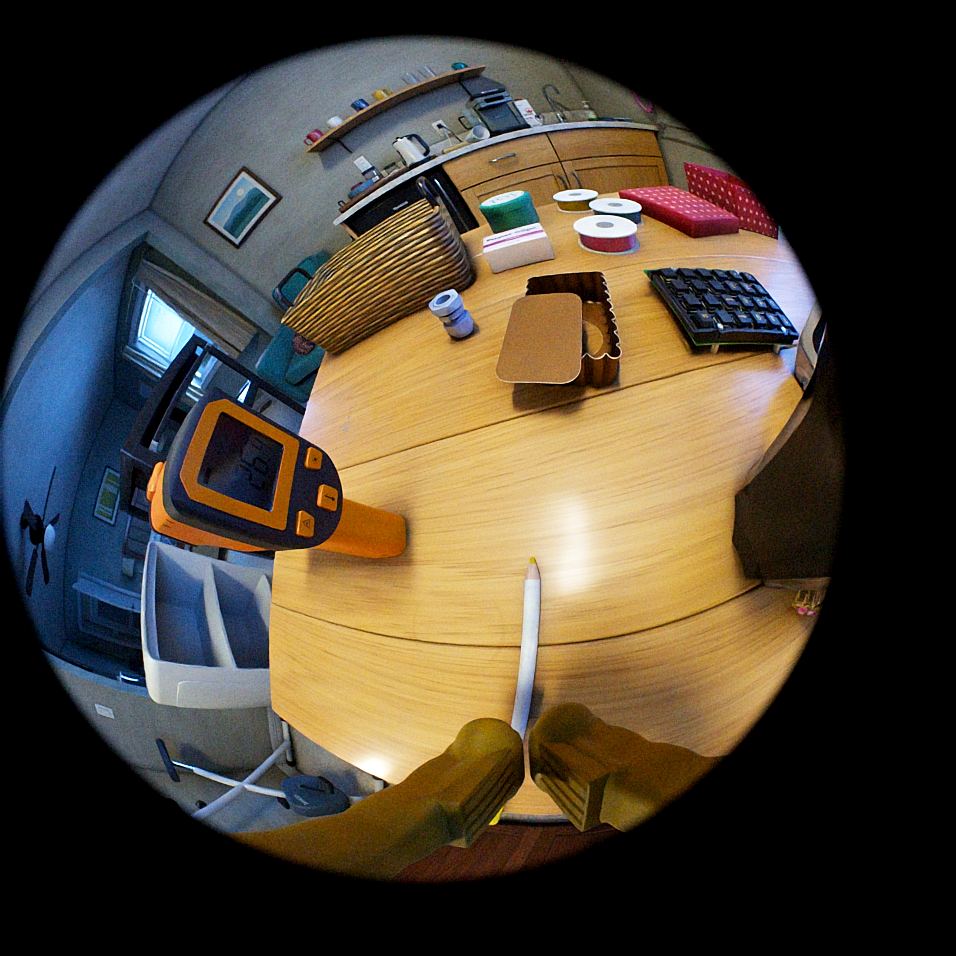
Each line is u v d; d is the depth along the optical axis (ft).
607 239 0.516
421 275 0.803
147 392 8.035
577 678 0.284
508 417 0.566
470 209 2.739
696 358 0.339
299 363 4.805
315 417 1.050
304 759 2.452
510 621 0.394
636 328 0.450
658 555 0.298
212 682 1.379
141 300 4.079
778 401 0.171
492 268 0.798
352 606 0.582
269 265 4.761
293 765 2.337
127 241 1.590
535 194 2.294
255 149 1.819
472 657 0.396
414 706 0.393
